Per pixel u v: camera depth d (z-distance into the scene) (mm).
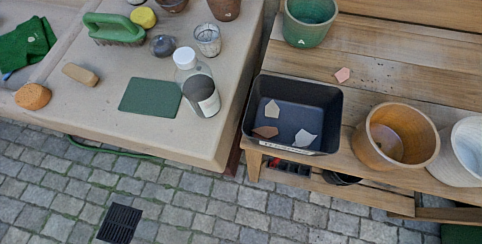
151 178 1247
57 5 846
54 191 1238
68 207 1199
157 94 519
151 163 1283
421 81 523
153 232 1140
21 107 538
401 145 456
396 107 415
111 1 660
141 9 602
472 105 496
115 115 511
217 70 552
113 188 1236
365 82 527
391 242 1092
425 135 402
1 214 1194
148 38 600
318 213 1152
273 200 1183
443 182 424
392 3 556
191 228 1144
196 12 633
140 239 1132
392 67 541
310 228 1129
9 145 1352
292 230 1125
